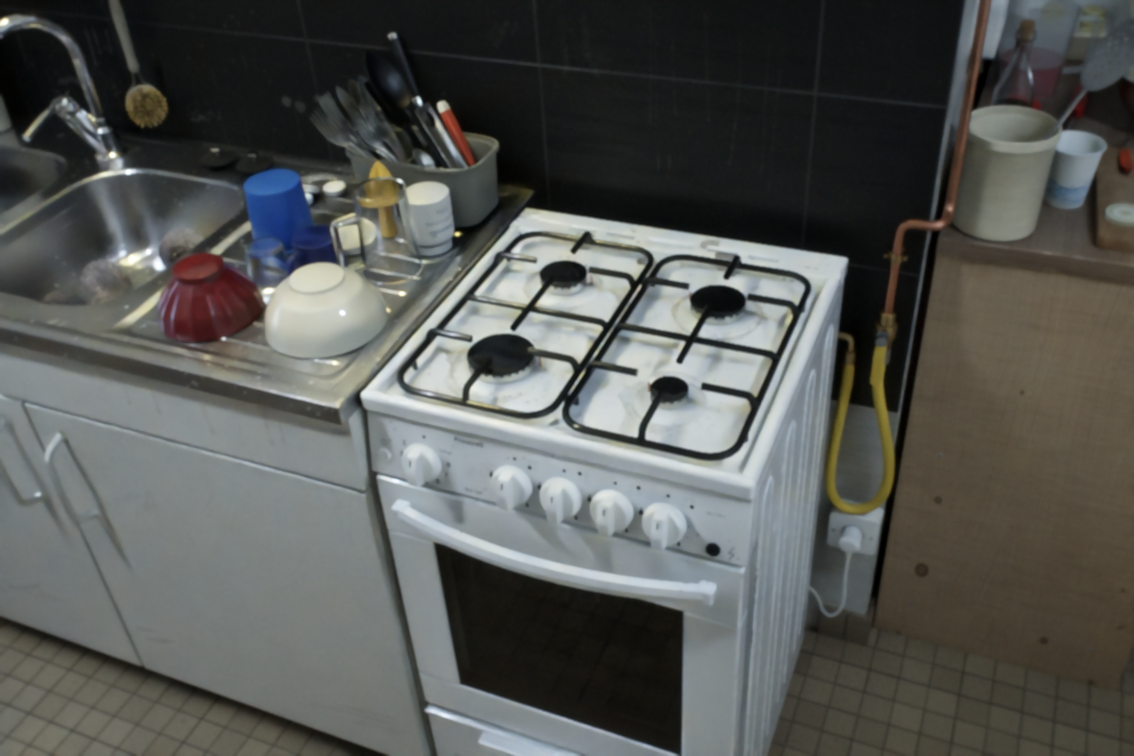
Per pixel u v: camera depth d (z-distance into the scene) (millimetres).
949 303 1613
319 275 1425
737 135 1538
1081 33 1981
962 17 1333
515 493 1294
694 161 1589
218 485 1540
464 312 1491
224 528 1601
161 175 1861
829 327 1495
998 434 1712
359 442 1376
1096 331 1548
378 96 1560
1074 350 1579
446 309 1477
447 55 1648
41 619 2044
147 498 1637
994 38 1545
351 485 1417
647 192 1650
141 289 1555
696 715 1435
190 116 1927
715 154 1569
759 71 1471
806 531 1710
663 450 1216
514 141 1691
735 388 1262
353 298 1411
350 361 1393
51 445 1610
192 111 1918
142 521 1683
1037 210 1519
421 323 1462
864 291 1604
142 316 1508
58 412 1596
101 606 1912
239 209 1818
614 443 1256
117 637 1960
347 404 1328
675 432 1266
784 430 1299
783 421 1265
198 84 1876
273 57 1779
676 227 1667
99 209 1882
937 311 1628
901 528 1901
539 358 1367
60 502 1750
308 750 1925
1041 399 1646
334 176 1812
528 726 1613
